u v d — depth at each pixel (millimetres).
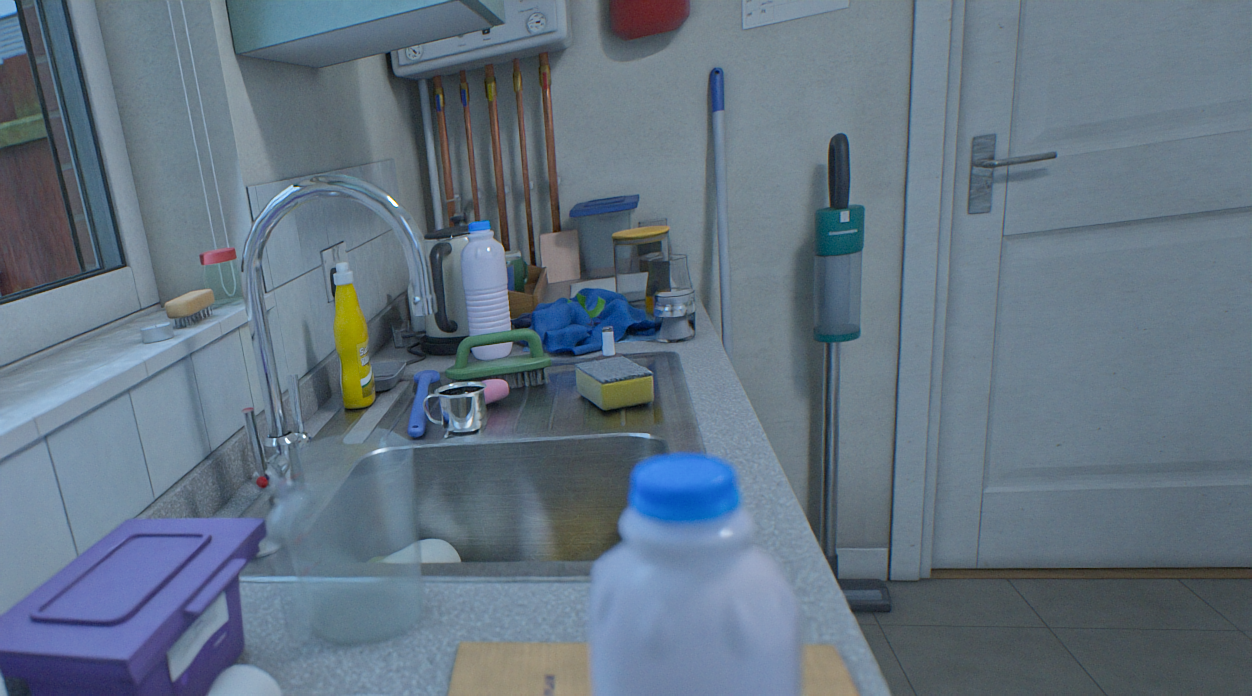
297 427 1075
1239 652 1813
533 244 2243
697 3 2002
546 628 677
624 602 325
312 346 1445
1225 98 1800
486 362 1367
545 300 1978
